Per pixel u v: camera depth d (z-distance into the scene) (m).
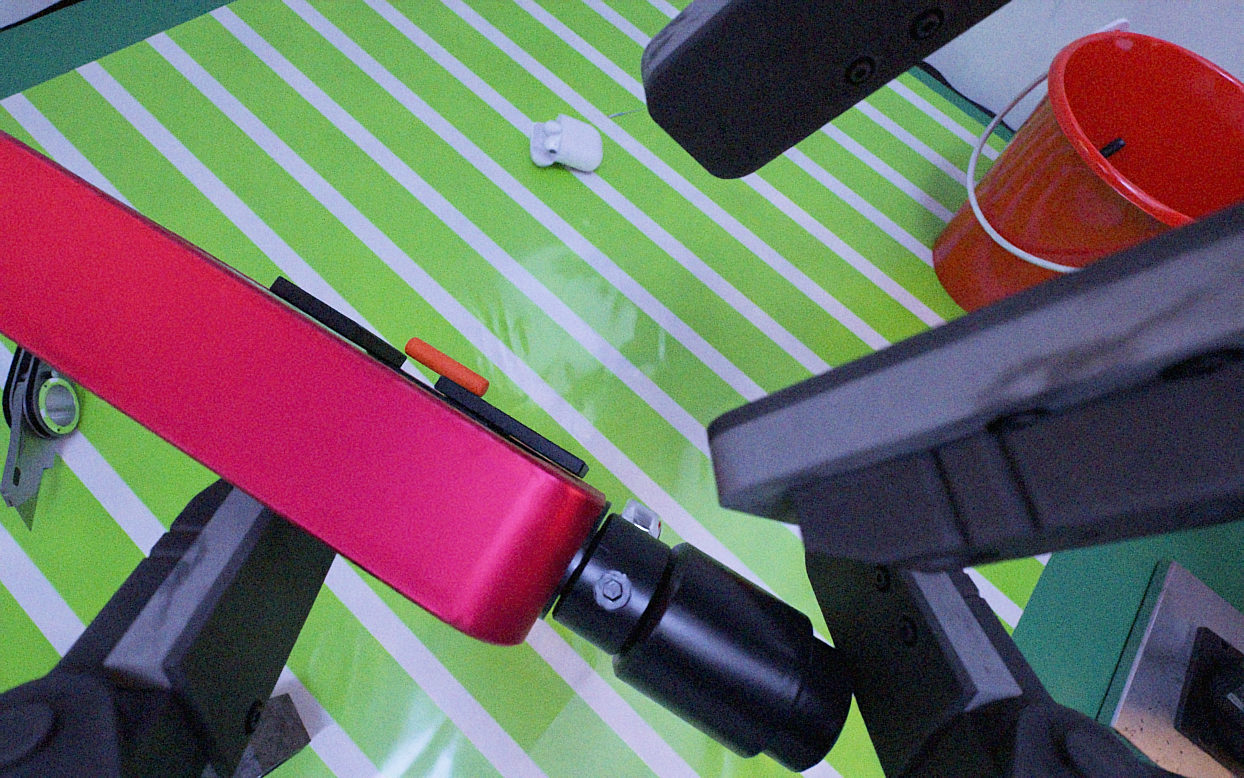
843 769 0.349
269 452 0.066
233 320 0.068
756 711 0.076
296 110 0.477
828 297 0.486
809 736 0.077
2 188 0.071
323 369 0.067
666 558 0.084
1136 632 0.407
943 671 0.066
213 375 0.067
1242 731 0.360
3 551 0.326
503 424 0.107
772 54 0.068
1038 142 0.392
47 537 0.332
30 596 0.320
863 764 0.352
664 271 0.471
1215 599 0.418
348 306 0.416
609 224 0.481
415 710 0.327
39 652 0.311
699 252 0.484
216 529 0.069
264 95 0.478
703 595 0.080
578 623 0.082
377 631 0.339
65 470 0.347
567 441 0.402
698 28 0.066
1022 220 0.415
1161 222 0.350
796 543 0.399
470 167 0.481
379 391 0.067
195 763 0.062
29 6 0.471
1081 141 0.353
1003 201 0.427
